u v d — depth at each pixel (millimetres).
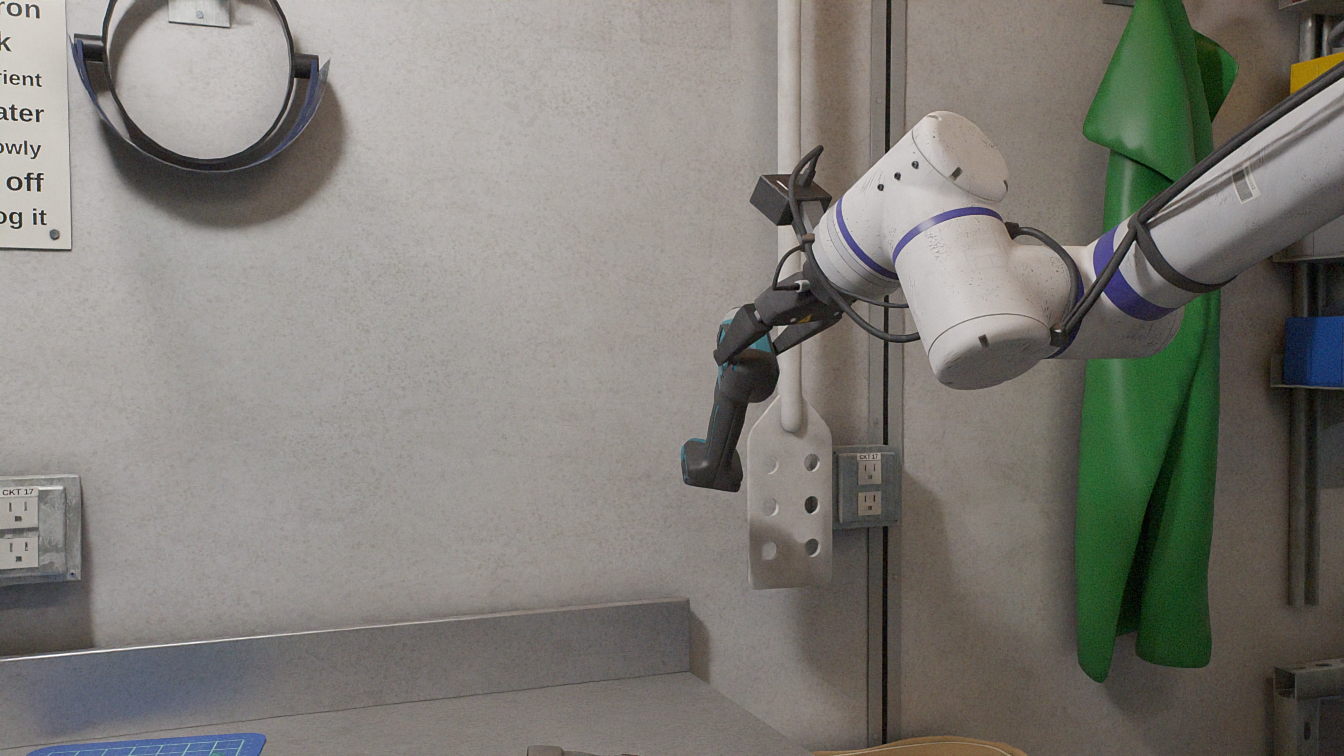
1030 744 1752
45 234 1272
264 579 1363
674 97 1523
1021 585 1738
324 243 1375
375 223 1395
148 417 1315
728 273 1558
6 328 1265
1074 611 1774
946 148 1055
